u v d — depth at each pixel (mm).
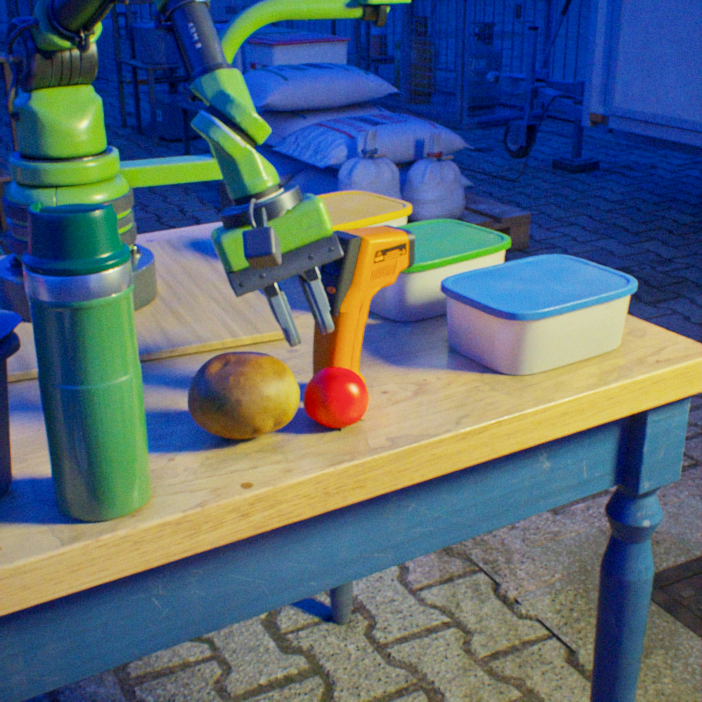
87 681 1719
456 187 3835
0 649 764
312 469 822
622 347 1058
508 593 1939
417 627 1846
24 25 1010
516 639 1812
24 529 742
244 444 863
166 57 5977
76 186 1083
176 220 4504
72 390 707
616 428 1057
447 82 8581
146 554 756
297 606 1906
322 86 4220
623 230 4295
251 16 1158
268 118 4364
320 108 4293
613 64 3879
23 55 1042
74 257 676
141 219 4508
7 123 6865
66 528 743
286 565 884
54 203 1073
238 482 803
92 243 679
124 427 731
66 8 978
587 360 1026
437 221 1262
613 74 3889
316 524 886
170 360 1034
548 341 986
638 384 990
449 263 1121
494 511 1001
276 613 1893
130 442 739
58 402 714
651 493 1103
